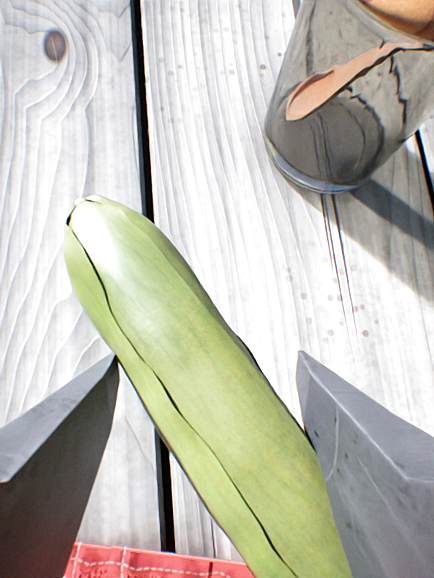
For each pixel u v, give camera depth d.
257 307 0.209
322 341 0.208
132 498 0.181
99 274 0.118
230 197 0.222
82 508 0.099
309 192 0.228
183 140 0.227
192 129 0.229
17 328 0.193
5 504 0.068
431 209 0.234
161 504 0.183
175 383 0.109
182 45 0.242
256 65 0.245
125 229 0.123
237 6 0.254
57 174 0.214
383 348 0.211
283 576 0.098
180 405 0.108
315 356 0.206
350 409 0.091
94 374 0.108
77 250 0.121
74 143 0.219
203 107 0.234
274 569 0.099
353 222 0.226
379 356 0.209
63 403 0.093
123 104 0.228
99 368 0.111
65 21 0.237
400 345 0.212
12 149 0.214
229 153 0.228
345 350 0.208
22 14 0.235
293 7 0.258
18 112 0.220
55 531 0.086
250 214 0.221
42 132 0.218
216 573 0.171
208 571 0.171
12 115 0.219
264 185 0.226
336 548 0.097
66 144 0.218
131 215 0.128
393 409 0.204
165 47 0.241
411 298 0.219
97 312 0.119
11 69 0.226
